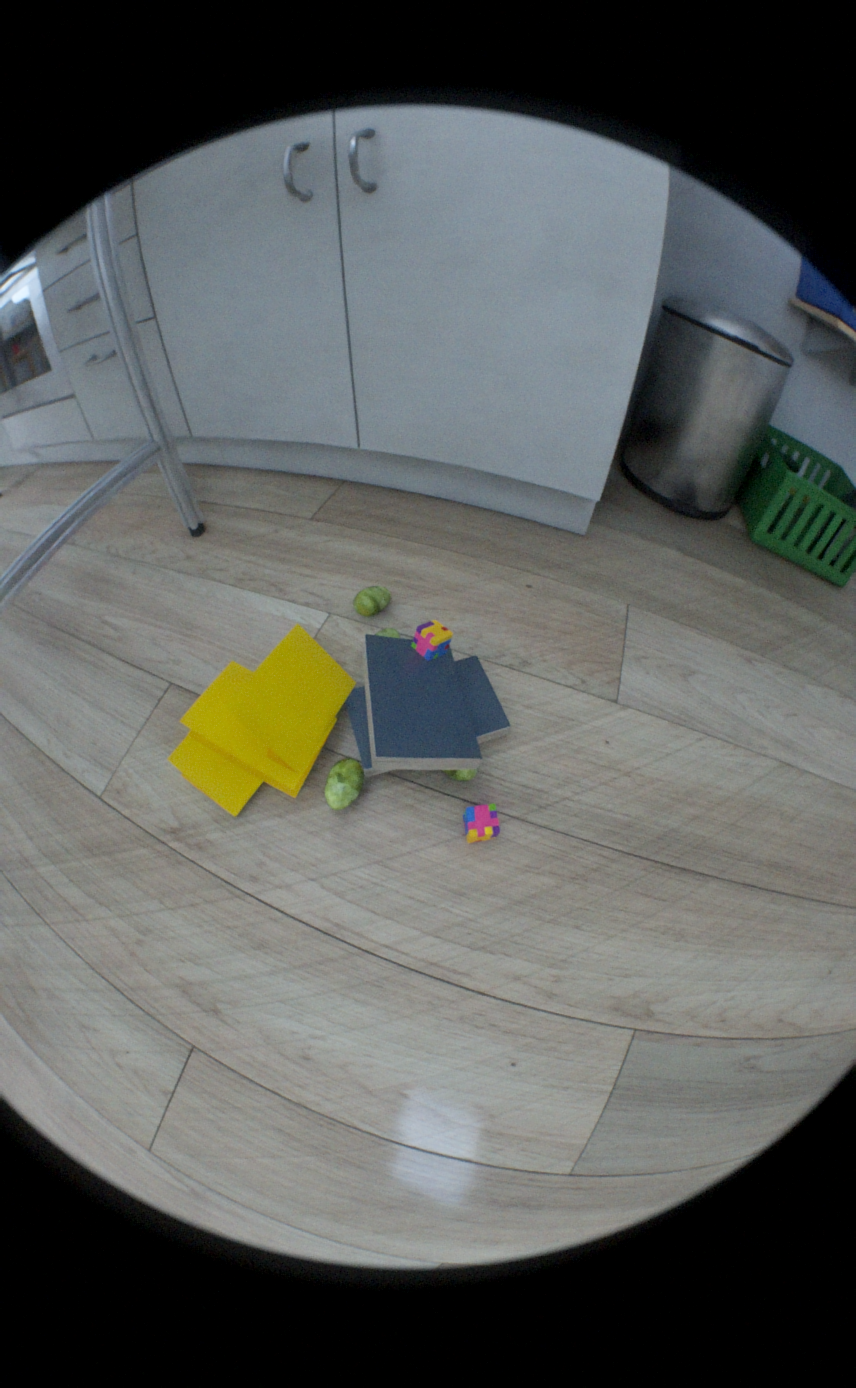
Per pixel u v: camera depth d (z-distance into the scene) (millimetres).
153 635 621
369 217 335
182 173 249
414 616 626
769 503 656
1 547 821
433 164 250
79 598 679
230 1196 216
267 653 596
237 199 314
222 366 591
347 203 319
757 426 570
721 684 558
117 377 648
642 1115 274
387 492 797
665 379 614
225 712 462
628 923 400
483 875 438
